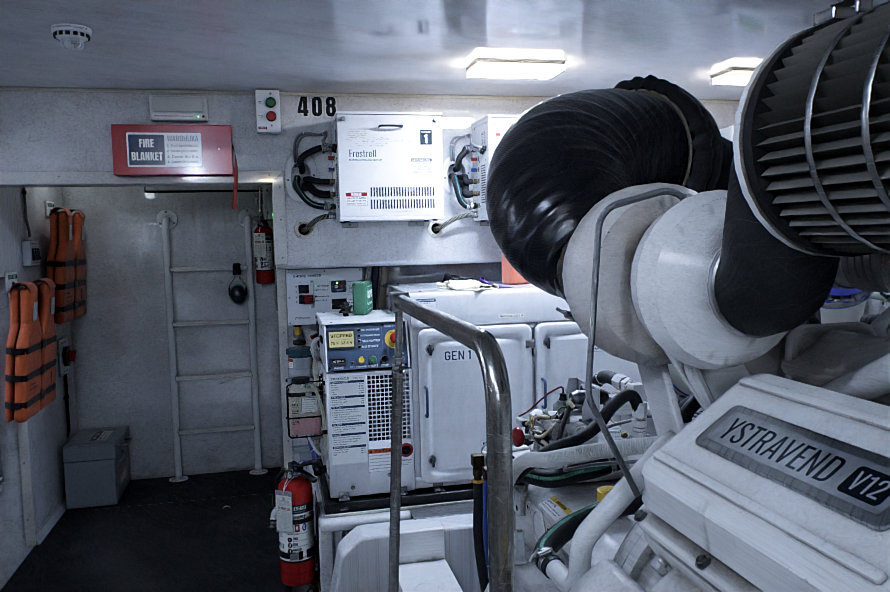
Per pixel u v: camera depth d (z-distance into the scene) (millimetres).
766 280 842
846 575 637
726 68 2902
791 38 747
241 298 4225
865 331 1148
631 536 1410
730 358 988
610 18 2182
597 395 1878
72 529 3562
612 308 1108
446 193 3349
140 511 3779
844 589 632
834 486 724
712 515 815
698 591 917
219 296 4319
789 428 840
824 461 761
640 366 1252
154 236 4218
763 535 738
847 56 637
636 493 1113
